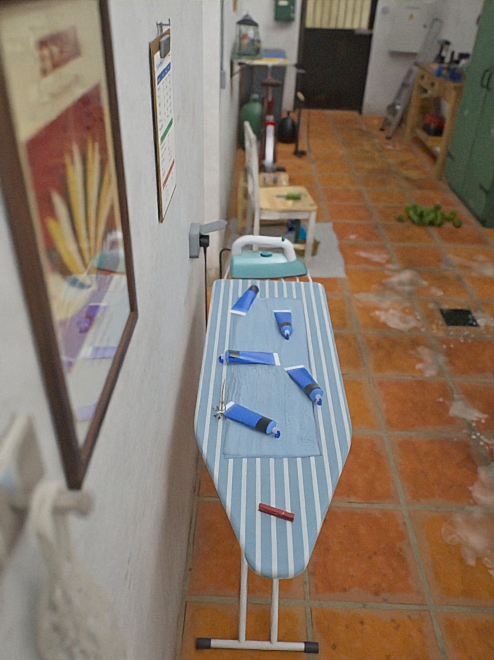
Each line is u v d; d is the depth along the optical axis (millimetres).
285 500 1124
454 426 2594
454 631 1794
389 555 2018
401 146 6584
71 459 557
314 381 1405
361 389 2801
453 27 6744
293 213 3652
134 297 826
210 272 3552
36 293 447
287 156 6118
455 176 5091
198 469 2333
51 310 475
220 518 2130
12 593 452
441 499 2236
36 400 490
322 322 1684
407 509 2192
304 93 7783
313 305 1766
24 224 413
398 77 7588
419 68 6198
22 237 419
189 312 1800
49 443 527
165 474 1360
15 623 461
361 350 3086
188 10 1483
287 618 1813
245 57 4066
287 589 1897
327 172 5688
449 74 5168
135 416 949
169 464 1430
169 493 1452
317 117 7702
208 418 1318
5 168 389
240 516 1088
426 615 1835
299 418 1325
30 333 470
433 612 1845
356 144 6602
